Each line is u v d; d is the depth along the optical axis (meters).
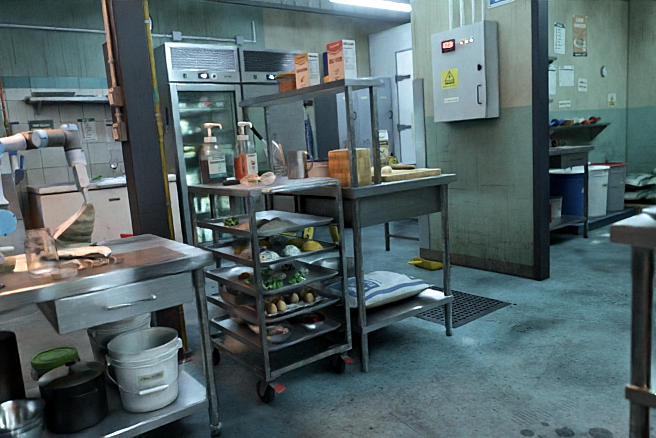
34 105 4.549
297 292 2.423
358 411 2.024
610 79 6.025
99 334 1.999
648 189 5.929
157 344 1.990
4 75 4.397
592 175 5.203
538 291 3.336
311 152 6.344
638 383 1.077
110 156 4.967
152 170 2.462
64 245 1.970
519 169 3.561
